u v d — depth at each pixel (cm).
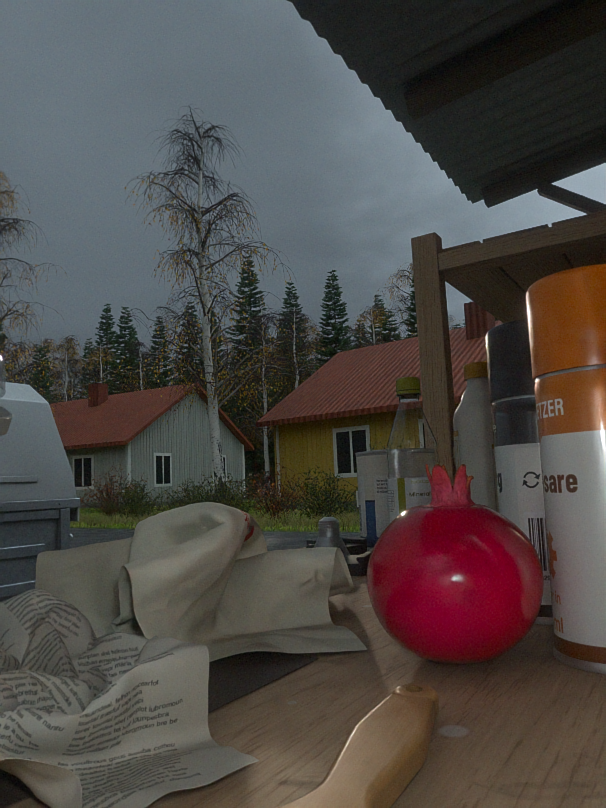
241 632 38.8
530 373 39.8
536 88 185.2
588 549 29.0
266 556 41.1
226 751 20.5
